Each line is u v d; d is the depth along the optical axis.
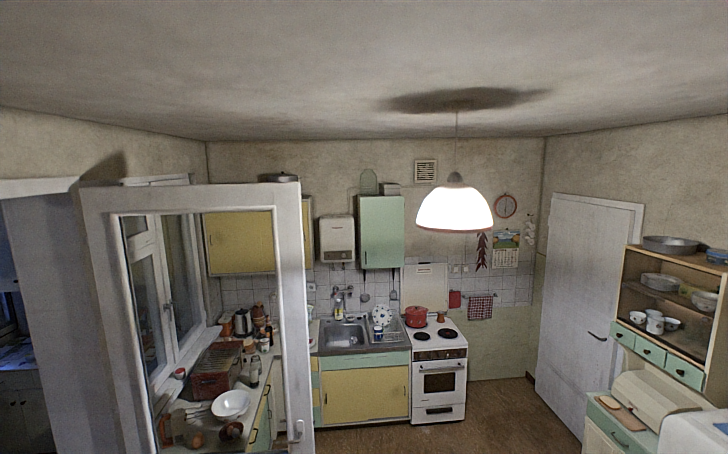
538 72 0.820
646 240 1.894
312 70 0.761
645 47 0.648
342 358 2.773
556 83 0.944
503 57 0.693
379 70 0.773
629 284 2.014
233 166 2.953
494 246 3.322
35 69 0.710
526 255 3.382
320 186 3.058
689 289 1.791
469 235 3.284
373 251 2.902
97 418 1.580
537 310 3.406
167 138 2.236
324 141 2.987
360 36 0.562
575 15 0.496
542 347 3.257
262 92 0.983
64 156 1.373
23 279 1.431
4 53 0.609
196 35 0.543
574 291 2.788
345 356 2.772
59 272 1.440
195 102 1.117
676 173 1.974
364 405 2.883
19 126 1.180
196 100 1.083
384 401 2.912
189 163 2.563
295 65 0.720
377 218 2.851
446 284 3.293
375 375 2.856
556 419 3.037
